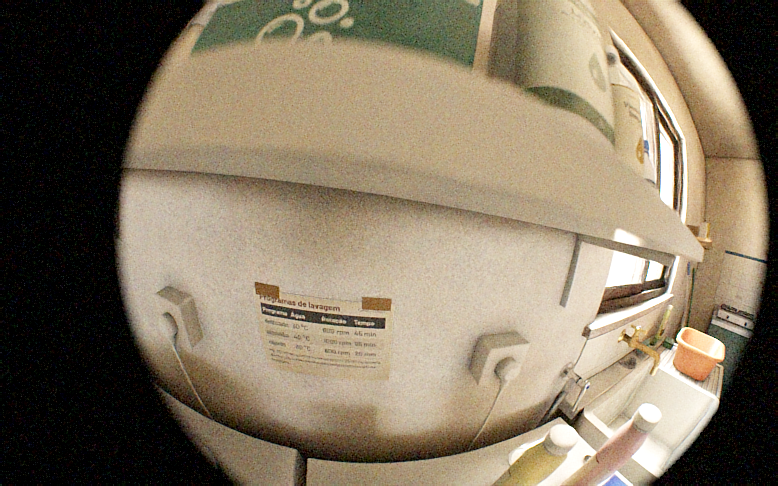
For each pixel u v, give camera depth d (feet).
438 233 0.950
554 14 0.326
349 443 0.971
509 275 1.097
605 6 1.184
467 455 0.924
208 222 0.612
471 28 0.281
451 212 0.954
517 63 0.413
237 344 0.703
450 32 0.274
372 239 0.870
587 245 1.277
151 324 0.412
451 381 1.102
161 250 0.484
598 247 1.327
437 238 0.952
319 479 0.514
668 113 1.953
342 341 0.878
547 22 0.337
